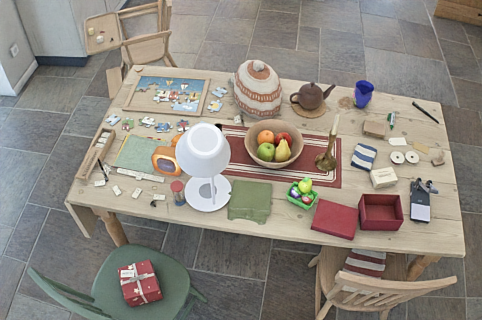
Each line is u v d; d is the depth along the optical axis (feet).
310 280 7.260
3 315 6.656
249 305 6.987
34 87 10.757
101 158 5.803
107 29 8.036
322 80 10.658
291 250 7.669
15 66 10.315
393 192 5.457
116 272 5.840
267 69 6.143
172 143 5.969
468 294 6.842
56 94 10.517
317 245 7.710
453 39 12.200
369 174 5.657
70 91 10.567
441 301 6.814
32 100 10.411
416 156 5.758
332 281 5.716
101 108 10.107
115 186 5.543
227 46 11.606
